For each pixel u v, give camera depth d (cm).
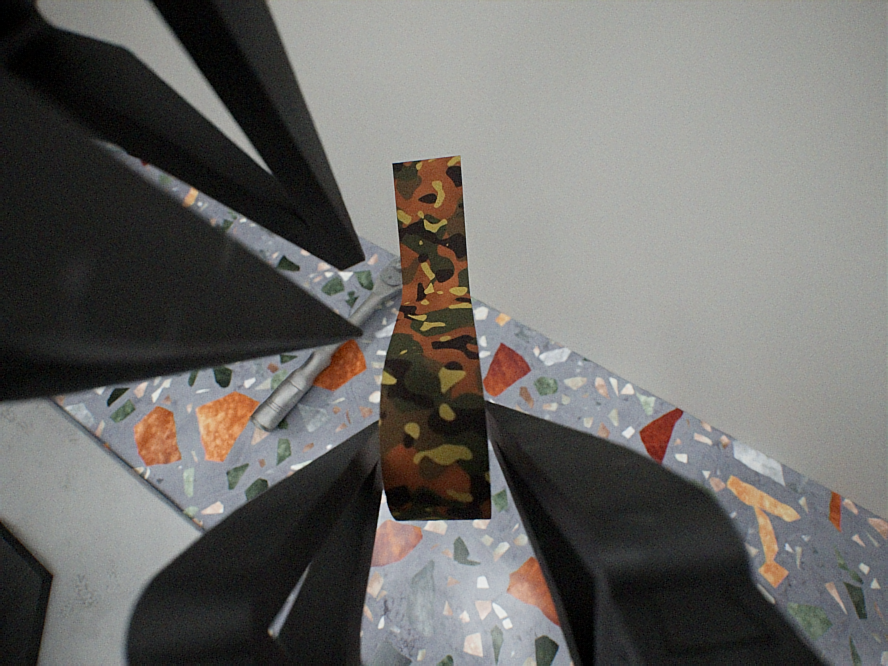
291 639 7.3
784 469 34.0
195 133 7.1
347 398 36.2
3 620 27.1
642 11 13.9
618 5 14.1
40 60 5.9
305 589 8.0
